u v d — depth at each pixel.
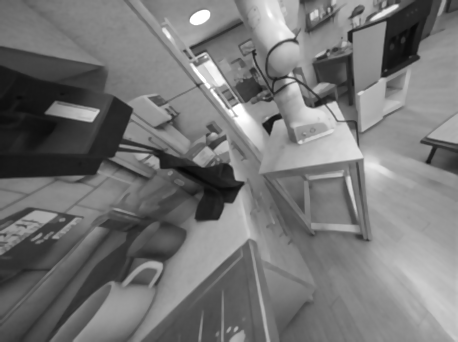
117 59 0.817
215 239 0.351
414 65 2.091
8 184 0.523
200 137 1.089
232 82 5.289
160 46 0.861
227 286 0.270
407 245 0.776
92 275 0.436
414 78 1.854
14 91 0.126
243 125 3.445
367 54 1.290
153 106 0.741
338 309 0.720
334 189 1.149
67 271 0.490
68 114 0.131
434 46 2.255
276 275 0.454
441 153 1.046
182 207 0.515
